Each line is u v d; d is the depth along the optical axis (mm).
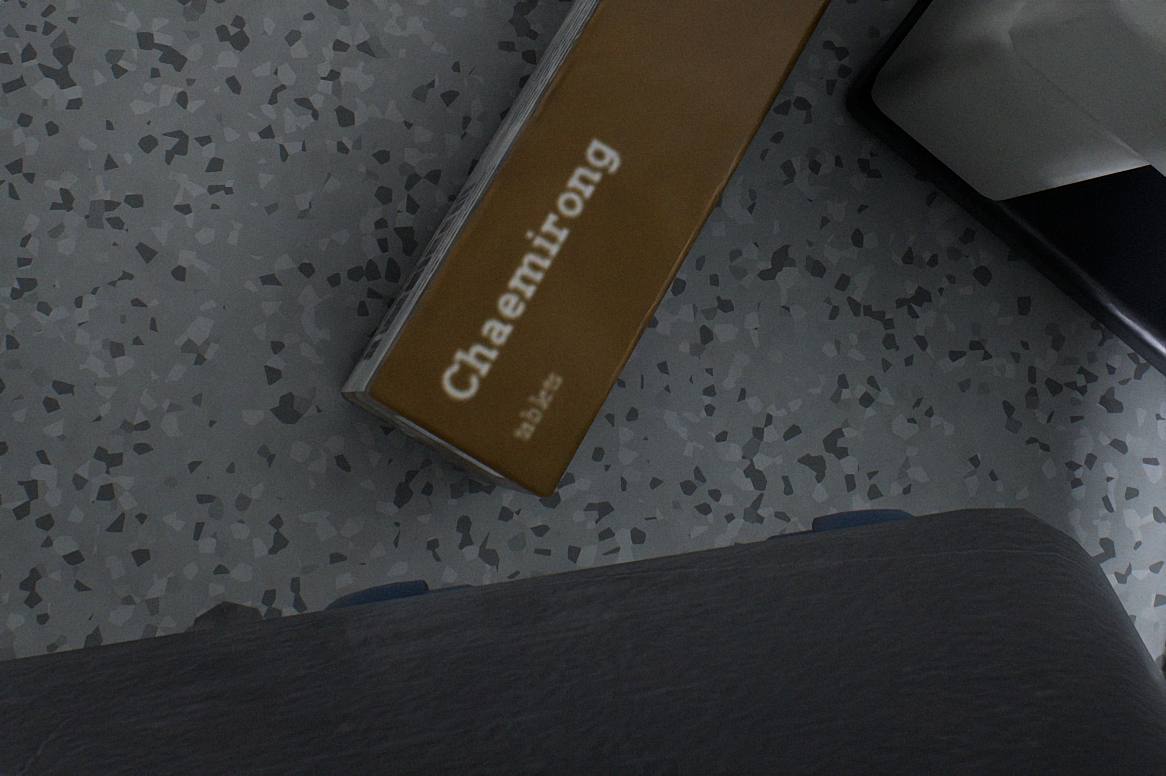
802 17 295
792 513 336
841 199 346
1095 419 349
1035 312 350
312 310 325
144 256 321
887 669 50
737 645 52
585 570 58
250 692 54
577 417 279
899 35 340
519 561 326
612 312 282
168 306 321
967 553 56
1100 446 349
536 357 279
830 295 343
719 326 338
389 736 50
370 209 329
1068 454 348
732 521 334
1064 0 259
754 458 336
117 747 52
